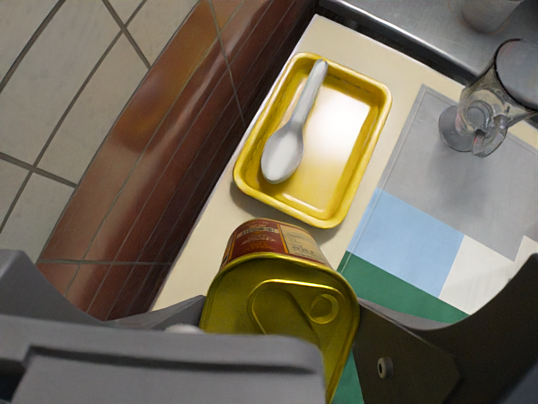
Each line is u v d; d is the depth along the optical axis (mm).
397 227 401
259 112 433
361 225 403
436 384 67
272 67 530
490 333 51
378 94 412
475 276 388
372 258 396
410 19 452
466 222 400
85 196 249
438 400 65
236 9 324
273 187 413
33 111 167
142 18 211
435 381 67
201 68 323
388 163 415
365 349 120
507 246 393
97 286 334
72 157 215
